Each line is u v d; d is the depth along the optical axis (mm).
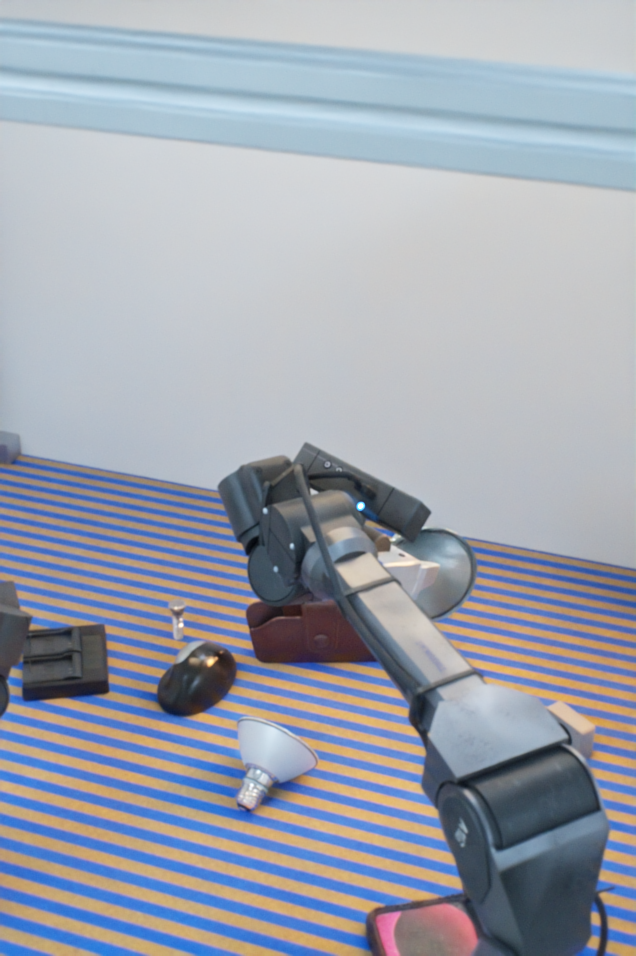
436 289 1707
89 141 1768
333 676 1598
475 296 1695
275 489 1041
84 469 2015
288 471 1037
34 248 1874
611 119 561
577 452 1750
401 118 599
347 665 1616
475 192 1632
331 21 1591
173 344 1873
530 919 799
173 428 1940
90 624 1646
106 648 1615
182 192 1759
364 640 917
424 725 864
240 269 1785
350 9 1577
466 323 1716
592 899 820
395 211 1676
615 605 1730
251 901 1299
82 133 1766
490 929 814
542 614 1711
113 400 1952
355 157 605
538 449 1766
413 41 1571
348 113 606
